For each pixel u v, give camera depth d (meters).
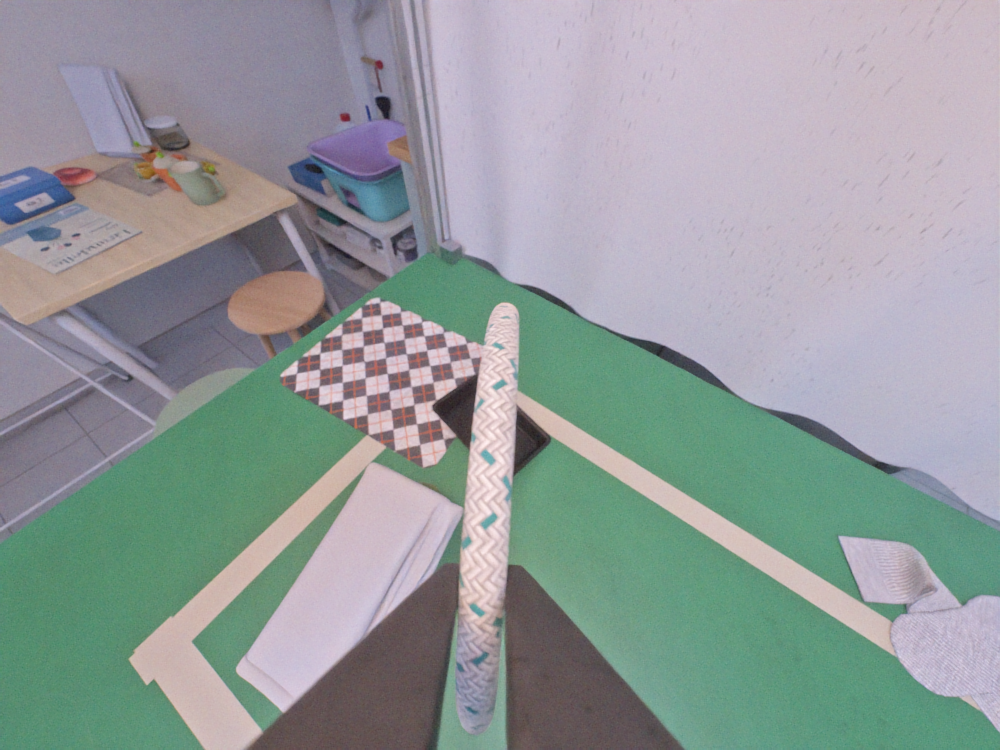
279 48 1.389
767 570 0.467
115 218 0.951
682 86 0.395
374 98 1.649
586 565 0.457
